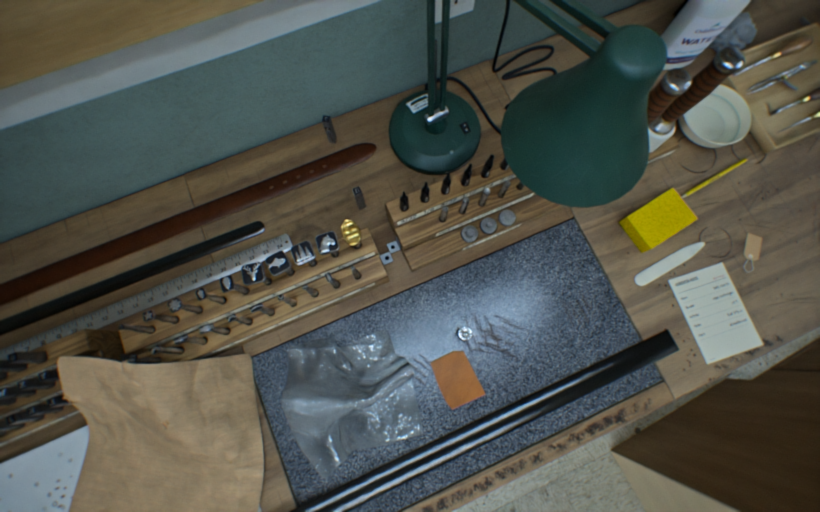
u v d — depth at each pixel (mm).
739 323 698
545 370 675
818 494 839
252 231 718
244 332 630
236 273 704
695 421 1368
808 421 1071
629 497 1454
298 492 628
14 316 678
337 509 615
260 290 620
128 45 467
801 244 733
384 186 745
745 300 708
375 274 655
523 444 649
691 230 735
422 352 679
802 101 780
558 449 648
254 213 729
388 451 643
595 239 729
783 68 811
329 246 570
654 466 1241
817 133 785
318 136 766
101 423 614
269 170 748
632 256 723
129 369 554
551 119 346
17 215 671
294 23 554
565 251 723
